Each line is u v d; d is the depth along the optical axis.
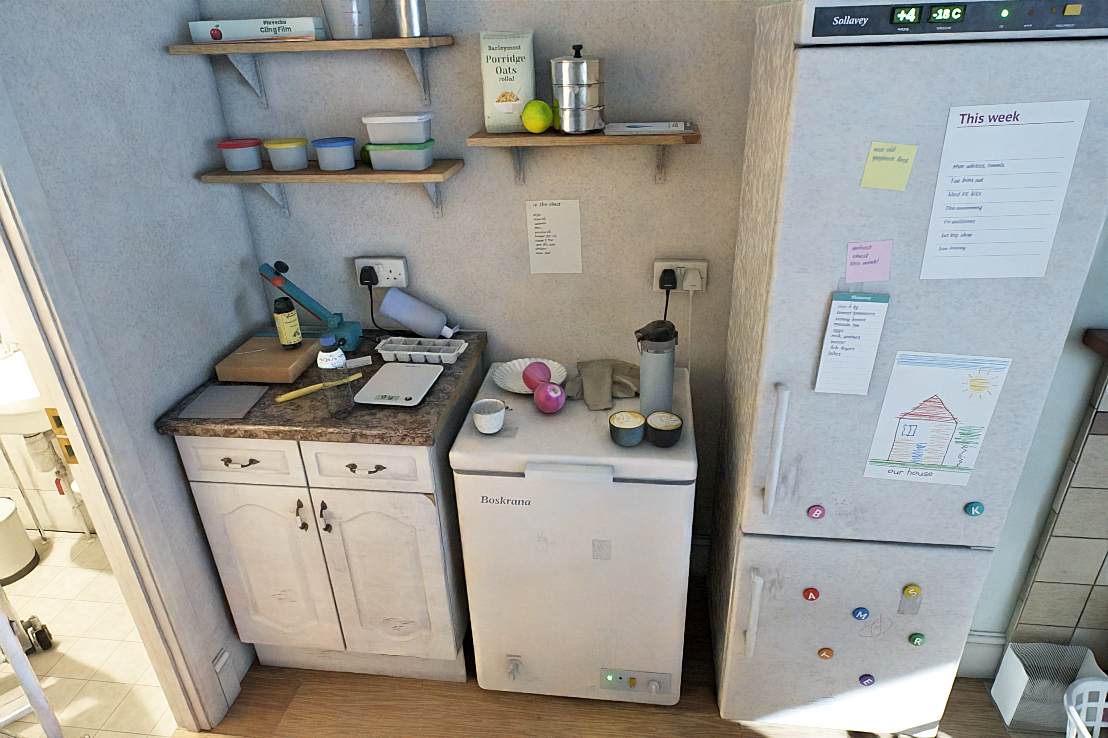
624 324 2.056
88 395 1.473
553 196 1.911
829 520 1.539
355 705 2.006
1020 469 1.425
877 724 1.807
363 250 2.053
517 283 2.039
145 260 1.641
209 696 1.918
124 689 2.079
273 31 1.647
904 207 1.223
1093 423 1.612
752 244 1.552
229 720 1.974
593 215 1.921
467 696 2.022
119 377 1.571
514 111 1.714
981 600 1.917
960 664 2.009
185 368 1.796
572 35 1.724
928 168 1.189
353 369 1.905
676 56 1.716
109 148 1.522
